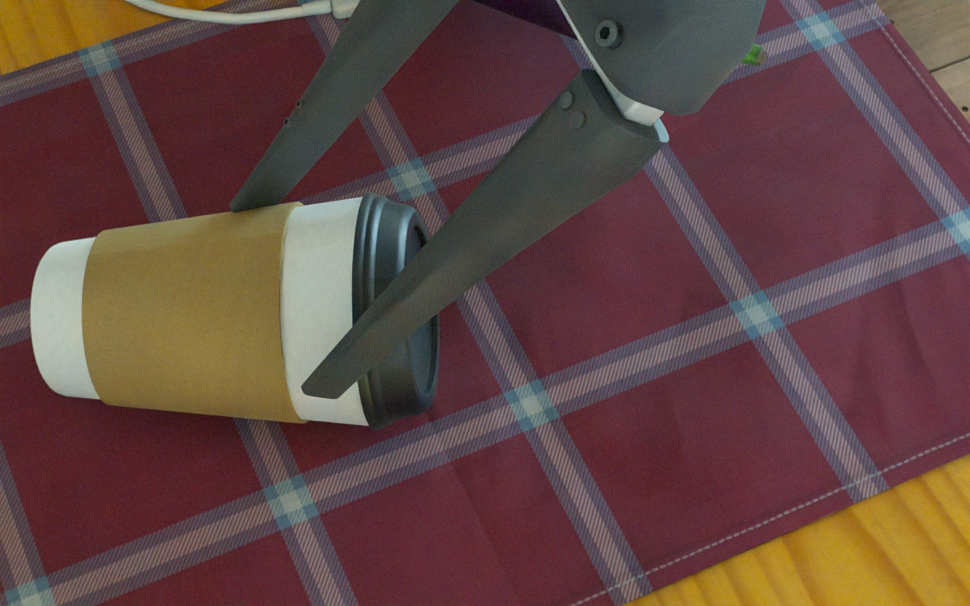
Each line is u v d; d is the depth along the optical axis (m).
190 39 0.592
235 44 0.590
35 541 0.489
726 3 0.377
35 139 0.568
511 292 0.534
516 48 0.589
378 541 0.488
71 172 0.560
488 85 0.580
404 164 0.562
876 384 0.516
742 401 0.513
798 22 0.595
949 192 0.555
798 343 0.524
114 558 0.486
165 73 0.583
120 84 0.581
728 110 0.574
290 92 0.579
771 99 0.576
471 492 0.497
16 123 0.572
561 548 0.487
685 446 0.505
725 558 0.485
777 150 0.564
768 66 0.584
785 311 0.530
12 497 0.496
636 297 0.533
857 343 0.524
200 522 0.492
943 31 1.660
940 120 0.571
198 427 0.509
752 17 0.384
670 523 0.491
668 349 0.523
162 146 0.566
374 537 0.489
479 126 0.570
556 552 0.486
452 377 0.518
